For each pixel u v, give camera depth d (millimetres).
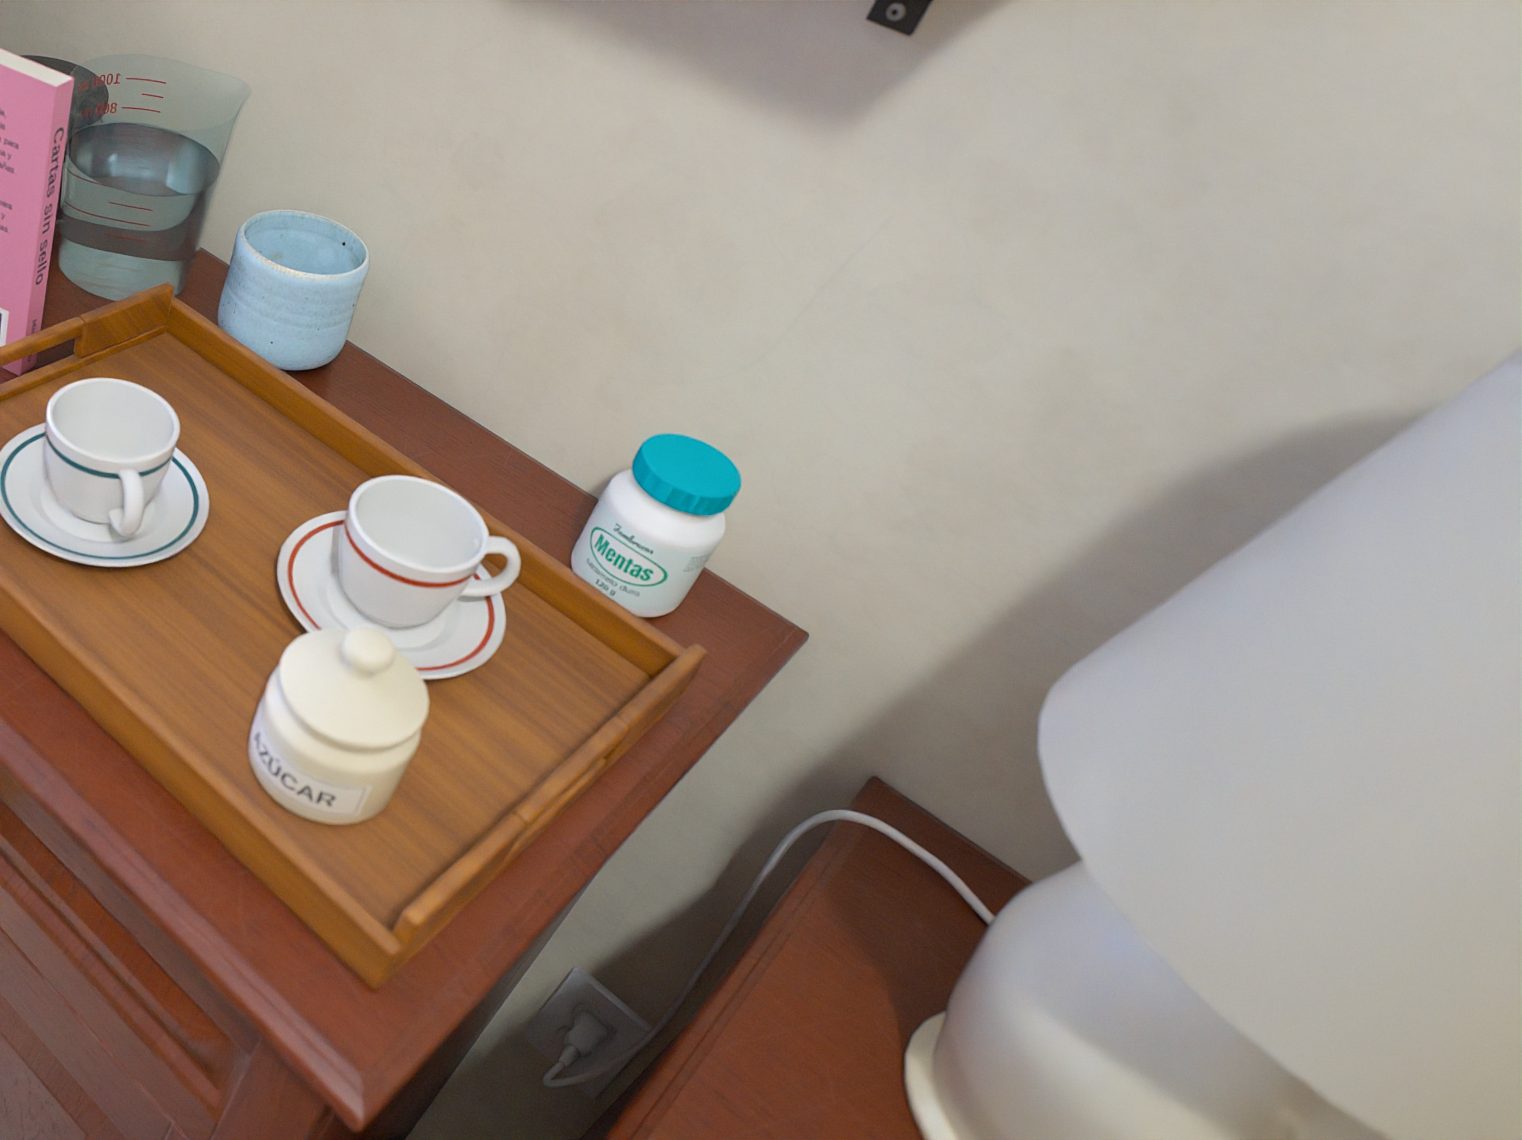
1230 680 417
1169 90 543
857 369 677
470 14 761
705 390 742
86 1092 744
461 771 620
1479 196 488
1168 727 432
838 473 704
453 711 649
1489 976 357
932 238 628
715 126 683
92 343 823
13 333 810
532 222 782
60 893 658
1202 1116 467
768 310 699
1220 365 565
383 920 553
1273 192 531
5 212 763
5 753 608
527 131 762
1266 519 574
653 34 688
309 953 545
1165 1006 473
